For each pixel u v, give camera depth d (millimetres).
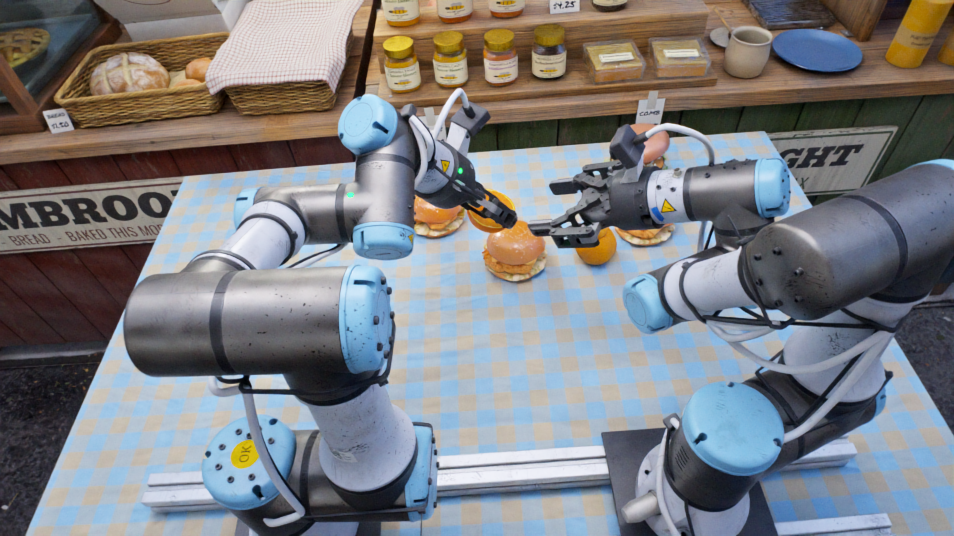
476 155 1222
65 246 1474
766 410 534
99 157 1282
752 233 598
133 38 1469
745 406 539
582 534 706
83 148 1233
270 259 494
